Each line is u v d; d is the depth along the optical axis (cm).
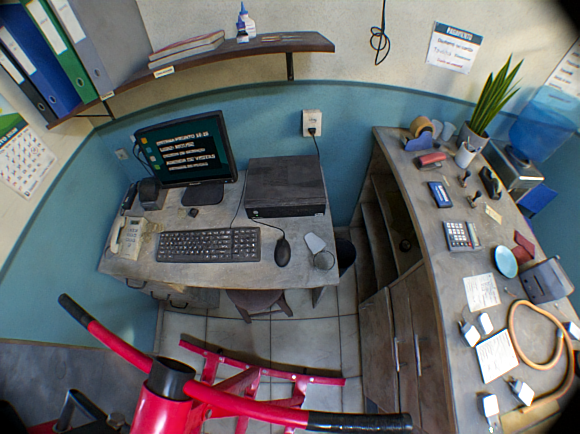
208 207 90.1
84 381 89.6
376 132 82.0
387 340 70.1
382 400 60.3
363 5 42.6
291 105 78.7
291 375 95.0
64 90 37.7
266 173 86.1
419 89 65.7
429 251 49.5
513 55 40.6
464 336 32.5
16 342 30.1
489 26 36.0
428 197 60.1
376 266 103.3
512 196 78.9
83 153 70.5
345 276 141.0
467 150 60.3
